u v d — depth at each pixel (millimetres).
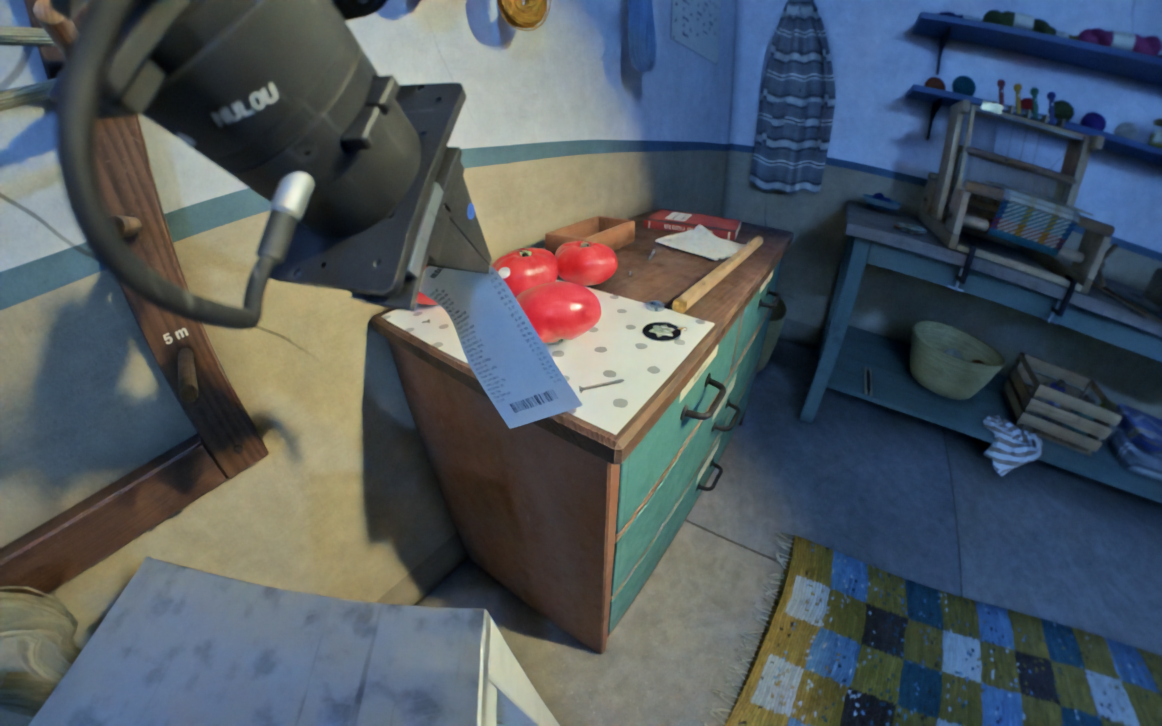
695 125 1324
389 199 130
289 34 61
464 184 186
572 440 356
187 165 275
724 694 614
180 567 172
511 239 758
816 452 1241
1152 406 820
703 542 970
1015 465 883
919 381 1227
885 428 1319
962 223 798
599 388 390
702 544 965
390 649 166
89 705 81
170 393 315
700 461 825
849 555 879
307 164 92
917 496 1015
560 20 649
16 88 100
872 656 621
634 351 453
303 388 479
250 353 401
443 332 494
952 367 1078
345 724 124
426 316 536
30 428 178
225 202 326
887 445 1237
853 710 526
